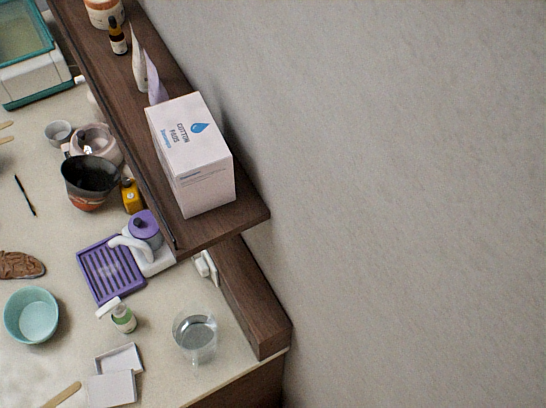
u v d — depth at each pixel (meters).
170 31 1.019
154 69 0.893
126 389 1.116
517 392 0.446
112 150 1.387
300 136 0.645
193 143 0.821
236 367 1.175
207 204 0.884
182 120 0.844
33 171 1.428
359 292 0.682
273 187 0.832
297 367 1.251
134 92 1.031
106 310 1.102
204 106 0.859
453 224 0.429
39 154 1.456
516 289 0.390
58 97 1.562
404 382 0.670
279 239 0.927
